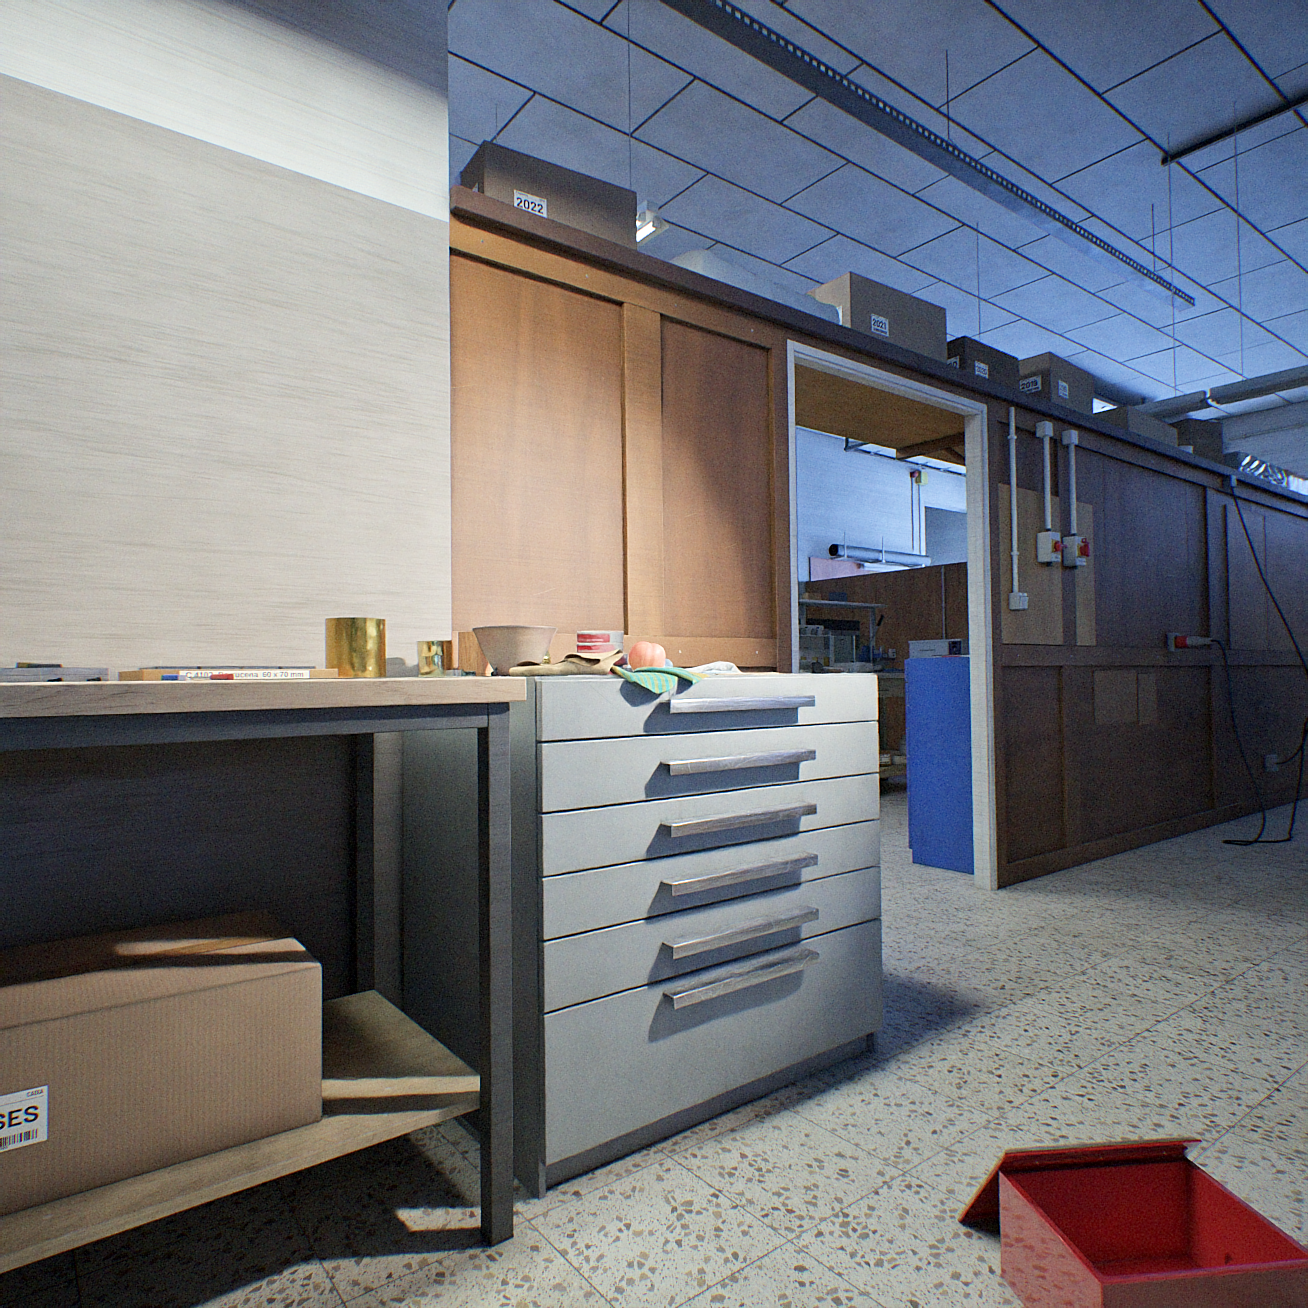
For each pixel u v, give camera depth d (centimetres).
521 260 222.2
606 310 240.5
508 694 135.7
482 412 216.2
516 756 152.7
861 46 429.6
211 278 177.3
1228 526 514.1
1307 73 453.2
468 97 464.1
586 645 197.3
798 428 1096.2
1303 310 753.5
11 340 156.7
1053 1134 164.5
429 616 204.3
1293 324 783.3
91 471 163.7
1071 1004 228.5
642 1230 137.4
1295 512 586.3
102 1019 114.4
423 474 204.3
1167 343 825.6
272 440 183.8
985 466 352.9
